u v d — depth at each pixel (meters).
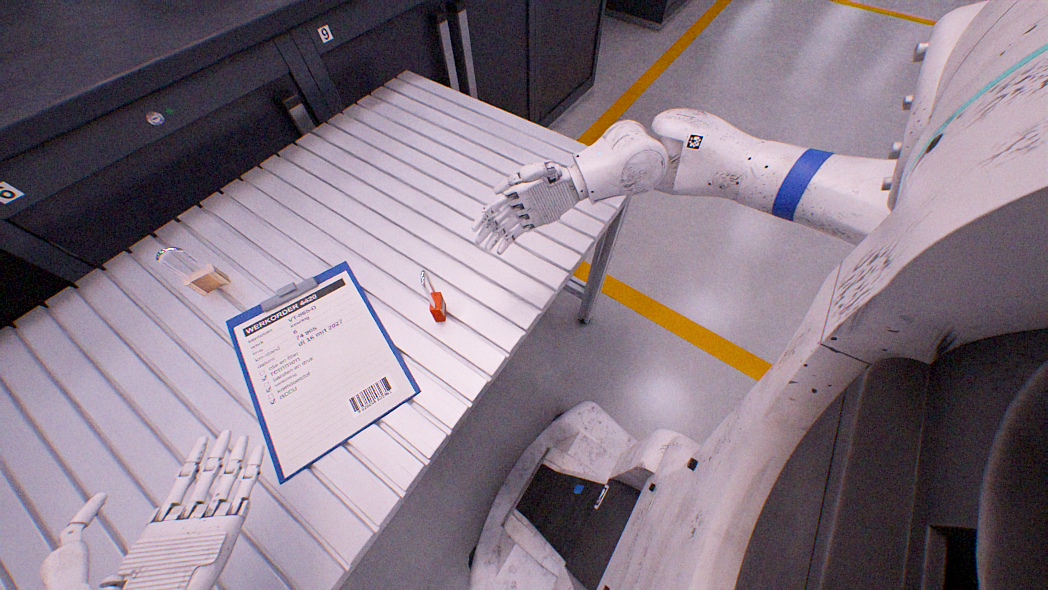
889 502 0.075
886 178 0.202
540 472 0.787
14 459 0.526
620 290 1.582
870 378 0.089
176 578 0.313
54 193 0.672
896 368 0.090
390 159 0.858
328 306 0.651
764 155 0.417
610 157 0.476
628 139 0.477
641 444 0.358
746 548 0.104
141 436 0.542
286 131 0.957
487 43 1.386
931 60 0.150
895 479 0.077
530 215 0.544
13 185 0.629
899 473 0.077
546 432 0.969
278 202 0.798
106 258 0.788
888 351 0.093
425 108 0.961
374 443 0.536
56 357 0.607
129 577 0.307
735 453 0.127
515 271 0.692
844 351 0.100
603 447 0.906
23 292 1.138
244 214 0.770
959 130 0.085
